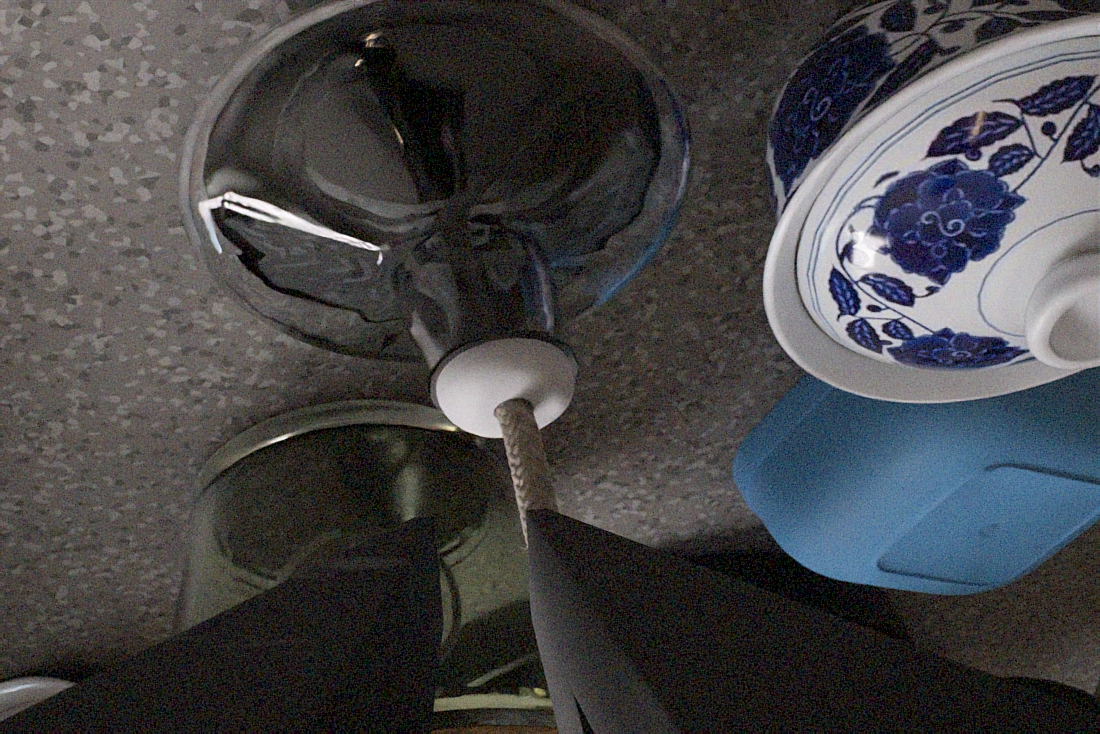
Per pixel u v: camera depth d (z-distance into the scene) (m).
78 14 0.248
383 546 0.093
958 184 0.226
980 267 0.234
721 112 0.295
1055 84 0.221
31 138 0.265
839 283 0.245
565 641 0.088
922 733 0.056
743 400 0.372
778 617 0.072
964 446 0.338
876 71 0.238
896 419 0.343
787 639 0.069
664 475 0.391
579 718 0.085
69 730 0.061
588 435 0.370
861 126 0.221
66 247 0.287
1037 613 0.504
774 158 0.262
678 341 0.349
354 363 0.331
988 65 0.222
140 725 0.061
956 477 0.344
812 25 0.282
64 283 0.294
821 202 0.238
